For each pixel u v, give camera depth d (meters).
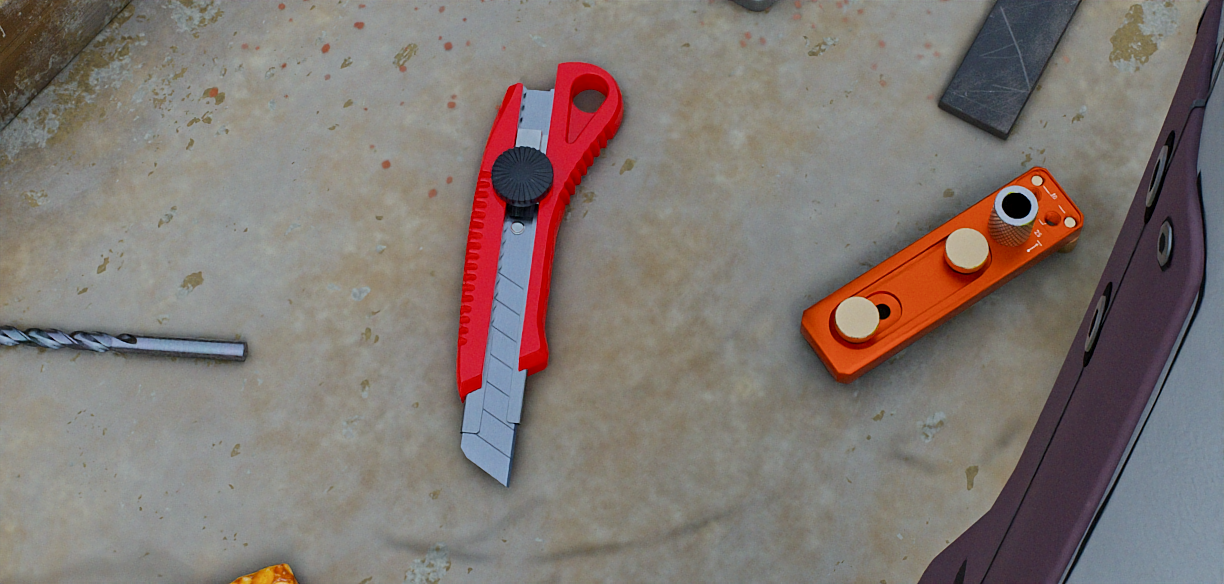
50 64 0.737
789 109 0.735
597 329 0.700
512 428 0.678
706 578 0.661
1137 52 0.744
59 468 0.681
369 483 0.677
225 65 0.747
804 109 0.735
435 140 0.732
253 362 0.696
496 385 0.685
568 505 0.673
